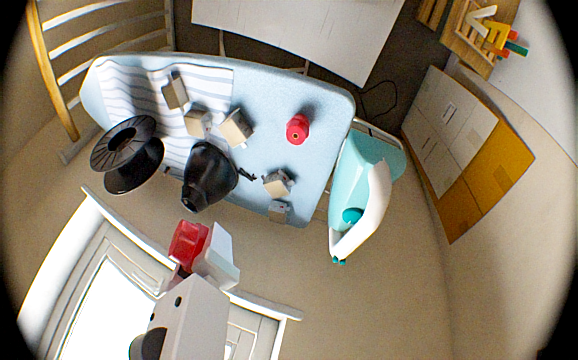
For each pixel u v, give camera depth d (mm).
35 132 504
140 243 446
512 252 258
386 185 226
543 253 147
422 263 559
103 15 794
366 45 226
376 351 359
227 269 109
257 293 435
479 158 463
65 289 305
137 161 343
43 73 260
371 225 234
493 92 409
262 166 397
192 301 80
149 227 472
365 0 185
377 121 1115
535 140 220
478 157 469
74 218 389
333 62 257
